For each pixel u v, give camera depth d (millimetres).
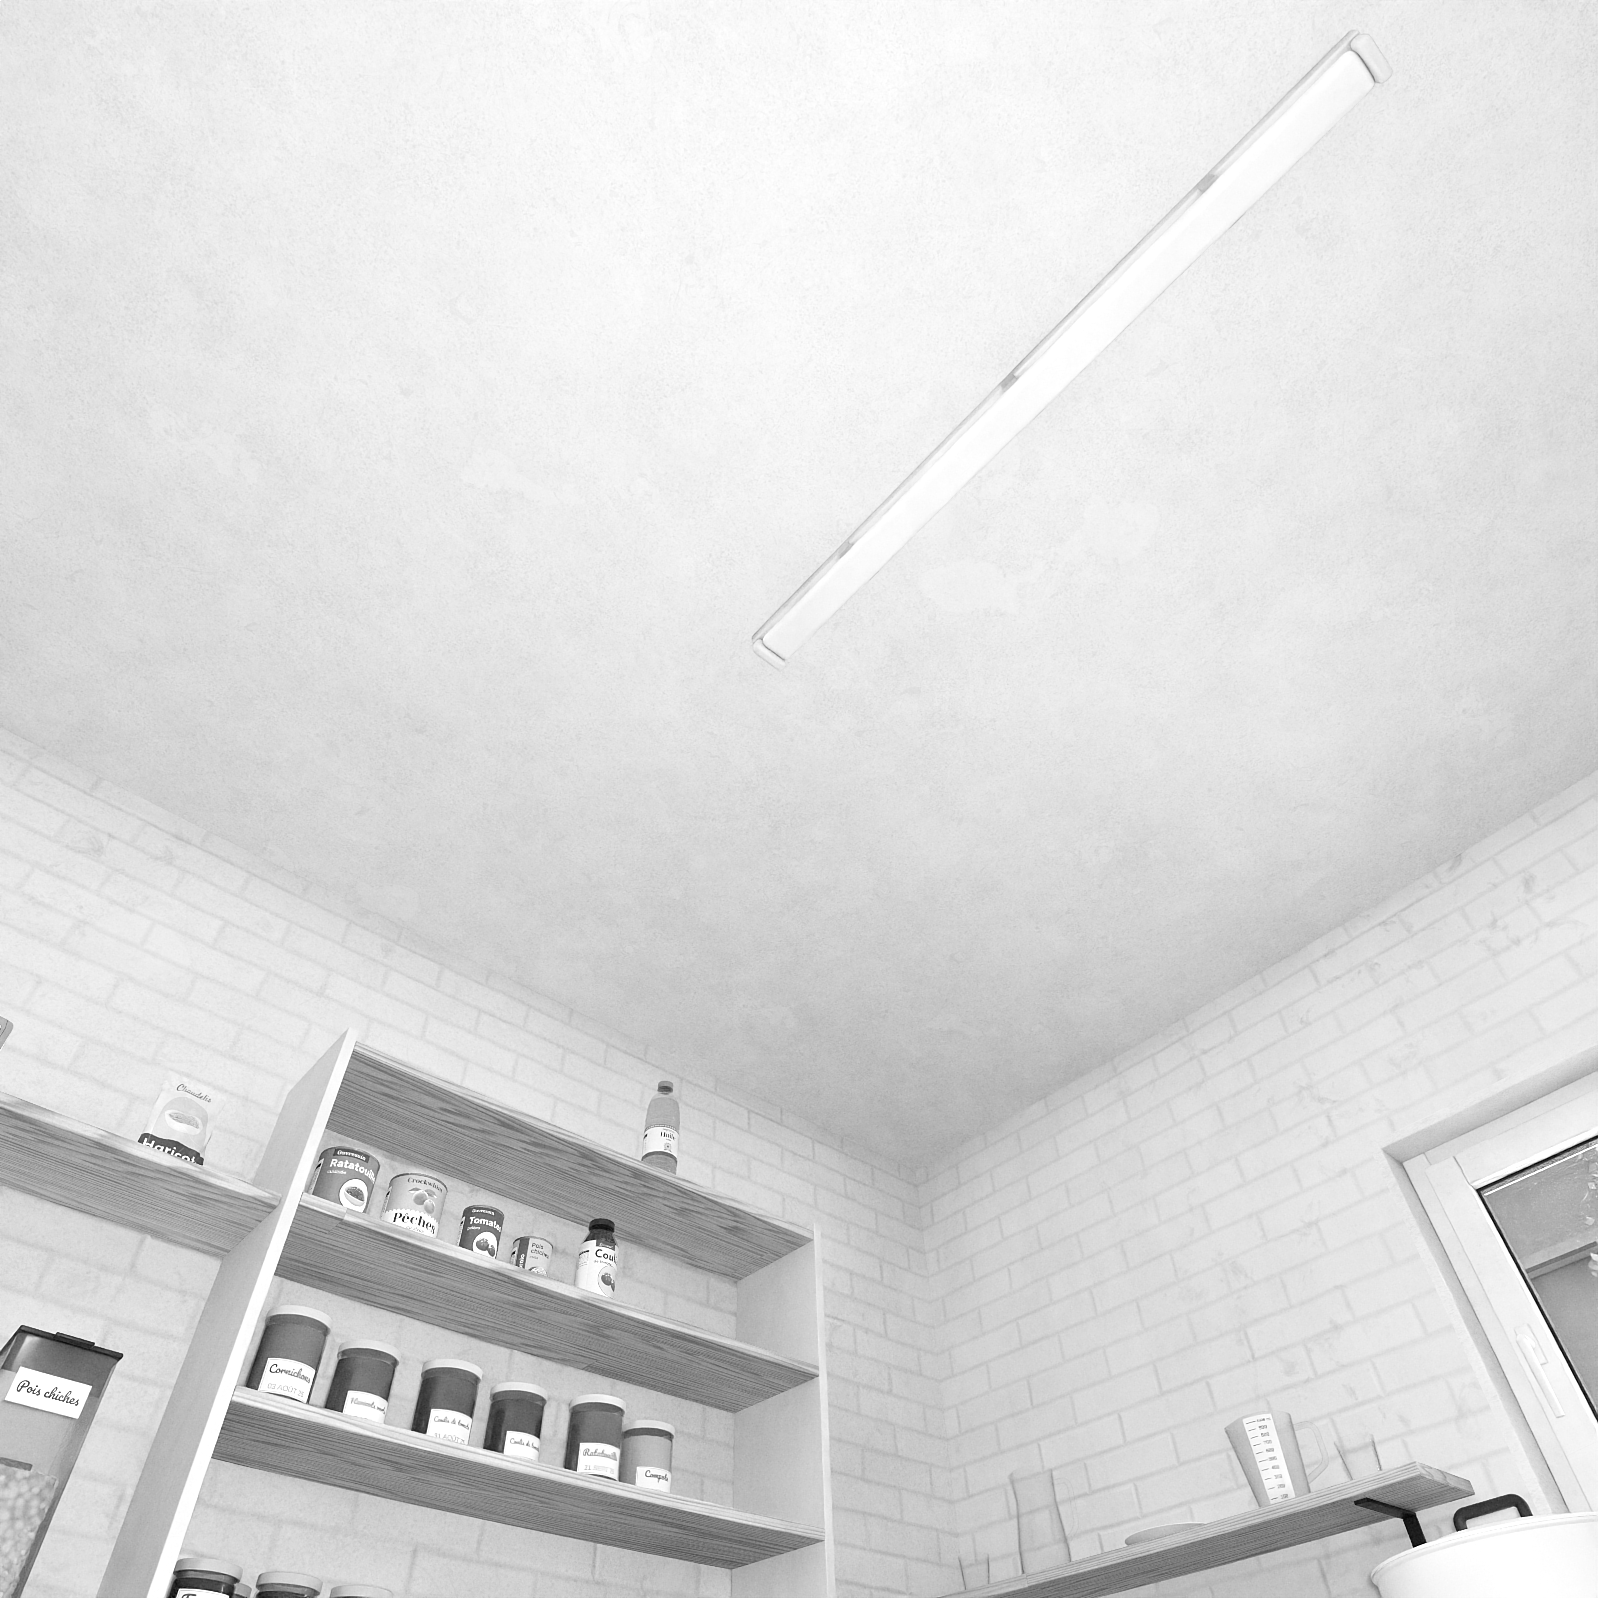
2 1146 1404
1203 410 1562
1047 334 1487
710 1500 1940
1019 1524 2184
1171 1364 2115
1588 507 1669
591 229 1386
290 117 1288
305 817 2068
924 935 2327
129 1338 1473
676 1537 1722
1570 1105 1845
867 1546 2108
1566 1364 1667
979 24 1240
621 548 1699
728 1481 1991
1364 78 1233
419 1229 1648
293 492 1622
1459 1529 1339
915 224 1389
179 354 1477
